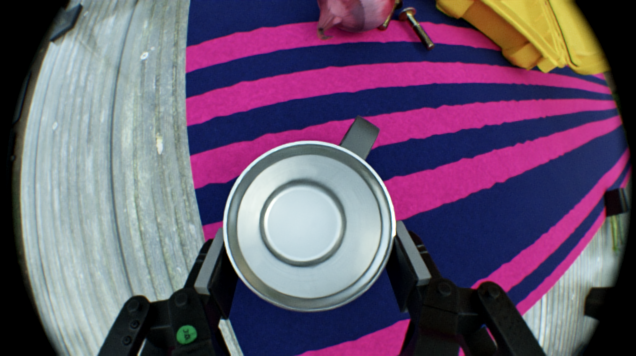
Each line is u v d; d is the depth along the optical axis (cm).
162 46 18.7
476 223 19.2
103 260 14.9
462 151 20.1
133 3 19.2
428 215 18.7
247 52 19.1
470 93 21.5
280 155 9.7
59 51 16.8
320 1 16.7
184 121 17.8
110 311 14.2
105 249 15.1
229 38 19.2
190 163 17.4
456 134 20.3
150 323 5.5
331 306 8.7
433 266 8.1
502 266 18.9
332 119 19.0
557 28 17.6
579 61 15.6
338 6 15.8
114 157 16.5
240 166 17.5
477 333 6.4
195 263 8.3
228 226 8.9
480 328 6.2
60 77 16.5
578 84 28.9
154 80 18.0
